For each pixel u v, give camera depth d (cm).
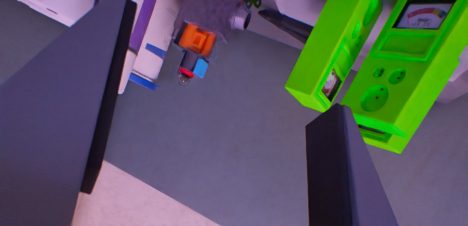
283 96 52.6
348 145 6.6
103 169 67.5
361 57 41.7
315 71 27.1
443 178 46.6
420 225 48.6
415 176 47.8
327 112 7.1
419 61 23.4
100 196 68.9
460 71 33.3
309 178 7.2
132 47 31.1
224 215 59.6
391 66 24.9
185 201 61.9
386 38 25.5
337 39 26.0
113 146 65.7
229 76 55.2
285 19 39.4
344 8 25.7
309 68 27.4
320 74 26.9
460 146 45.3
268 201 56.3
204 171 59.6
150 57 45.3
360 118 26.6
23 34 41.5
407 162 47.9
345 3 25.6
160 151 62.1
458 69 33.1
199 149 59.2
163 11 43.2
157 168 62.9
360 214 6.0
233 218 59.1
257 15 44.0
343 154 6.5
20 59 42.8
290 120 52.8
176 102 59.4
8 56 41.2
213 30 40.0
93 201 69.8
